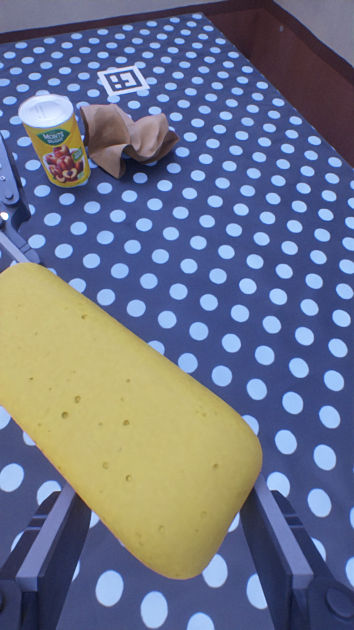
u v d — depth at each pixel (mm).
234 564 261
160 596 250
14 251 162
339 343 356
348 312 375
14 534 262
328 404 325
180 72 588
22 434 297
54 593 66
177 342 347
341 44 949
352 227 436
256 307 372
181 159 481
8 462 286
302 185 469
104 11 980
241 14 1166
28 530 77
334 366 344
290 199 454
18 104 520
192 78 581
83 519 89
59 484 280
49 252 391
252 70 604
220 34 661
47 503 86
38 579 60
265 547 74
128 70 582
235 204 444
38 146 377
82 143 410
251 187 461
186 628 242
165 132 467
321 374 339
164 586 252
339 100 1024
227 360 340
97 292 369
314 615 52
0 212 167
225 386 327
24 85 545
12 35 937
